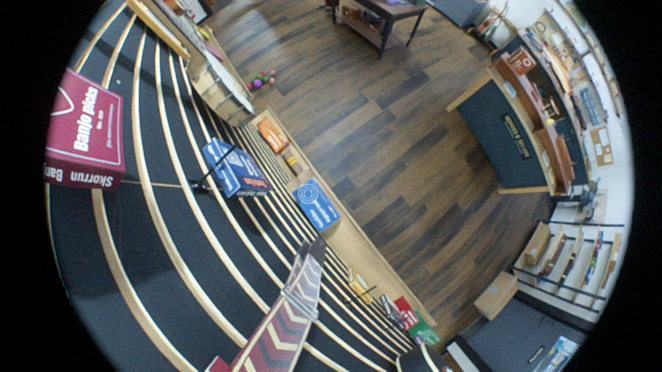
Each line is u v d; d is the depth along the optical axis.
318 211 0.726
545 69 1.018
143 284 0.070
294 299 0.193
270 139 1.024
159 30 0.210
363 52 1.909
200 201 0.225
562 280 0.657
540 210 1.742
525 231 1.721
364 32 1.735
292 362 0.104
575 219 1.046
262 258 0.284
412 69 1.892
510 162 1.388
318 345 0.209
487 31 1.746
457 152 1.809
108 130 0.051
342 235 0.806
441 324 1.637
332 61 1.897
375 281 0.787
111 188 0.057
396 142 1.816
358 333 0.344
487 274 1.685
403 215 1.758
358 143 1.815
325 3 2.009
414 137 1.821
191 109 0.348
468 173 1.790
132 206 0.100
